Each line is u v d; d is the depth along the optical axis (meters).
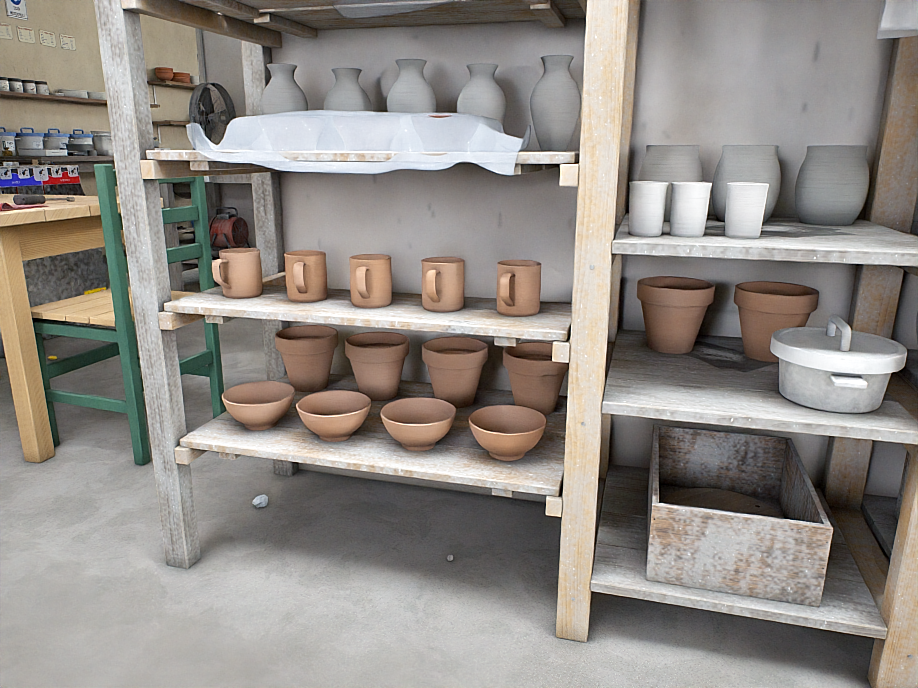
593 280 1.151
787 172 1.505
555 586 1.514
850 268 1.521
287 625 1.388
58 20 5.494
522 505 1.857
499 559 1.613
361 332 1.885
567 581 1.314
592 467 1.239
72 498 1.886
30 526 1.746
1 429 2.345
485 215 1.708
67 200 2.269
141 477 2.007
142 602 1.456
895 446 1.594
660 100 1.534
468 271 1.758
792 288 1.481
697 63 1.496
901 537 1.148
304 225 1.846
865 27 1.398
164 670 1.267
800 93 1.459
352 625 1.388
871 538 1.487
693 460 1.615
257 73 1.718
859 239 1.150
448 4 1.377
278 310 1.349
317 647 1.327
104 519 1.780
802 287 1.461
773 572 1.232
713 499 1.507
